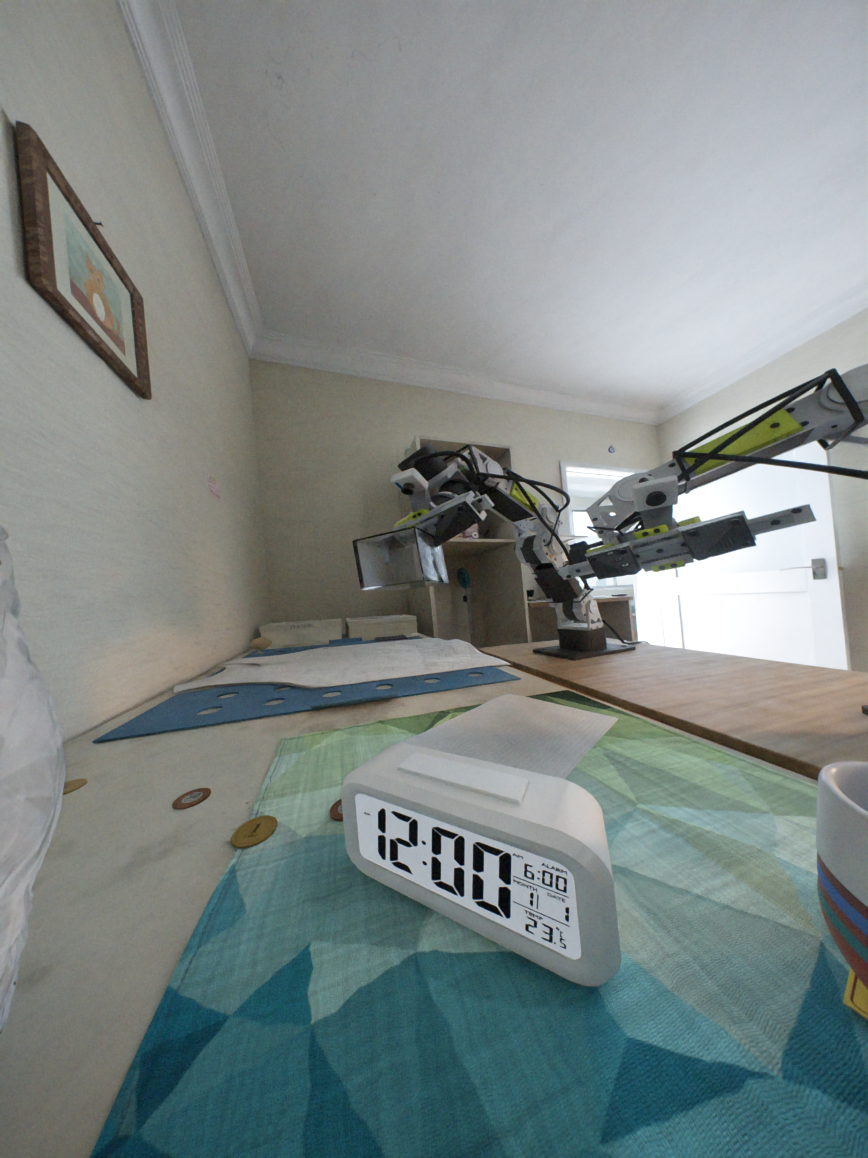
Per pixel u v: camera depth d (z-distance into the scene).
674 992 0.109
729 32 0.740
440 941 0.129
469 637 1.836
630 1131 0.081
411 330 1.514
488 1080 0.091
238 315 1.327
